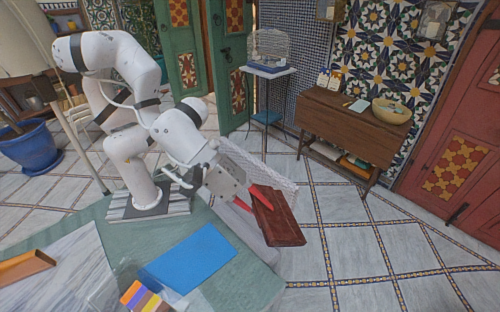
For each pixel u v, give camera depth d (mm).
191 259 662
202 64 3201
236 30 2021
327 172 2071
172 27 2653
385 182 1860
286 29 1923
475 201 1300
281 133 2620
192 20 2766
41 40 719
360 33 1456
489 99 1035
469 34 979
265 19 2040
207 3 1658
